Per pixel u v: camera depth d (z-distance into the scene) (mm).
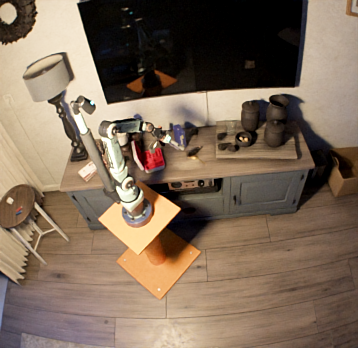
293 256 1839
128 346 1578
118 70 1546
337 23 1305
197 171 1693
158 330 1638
